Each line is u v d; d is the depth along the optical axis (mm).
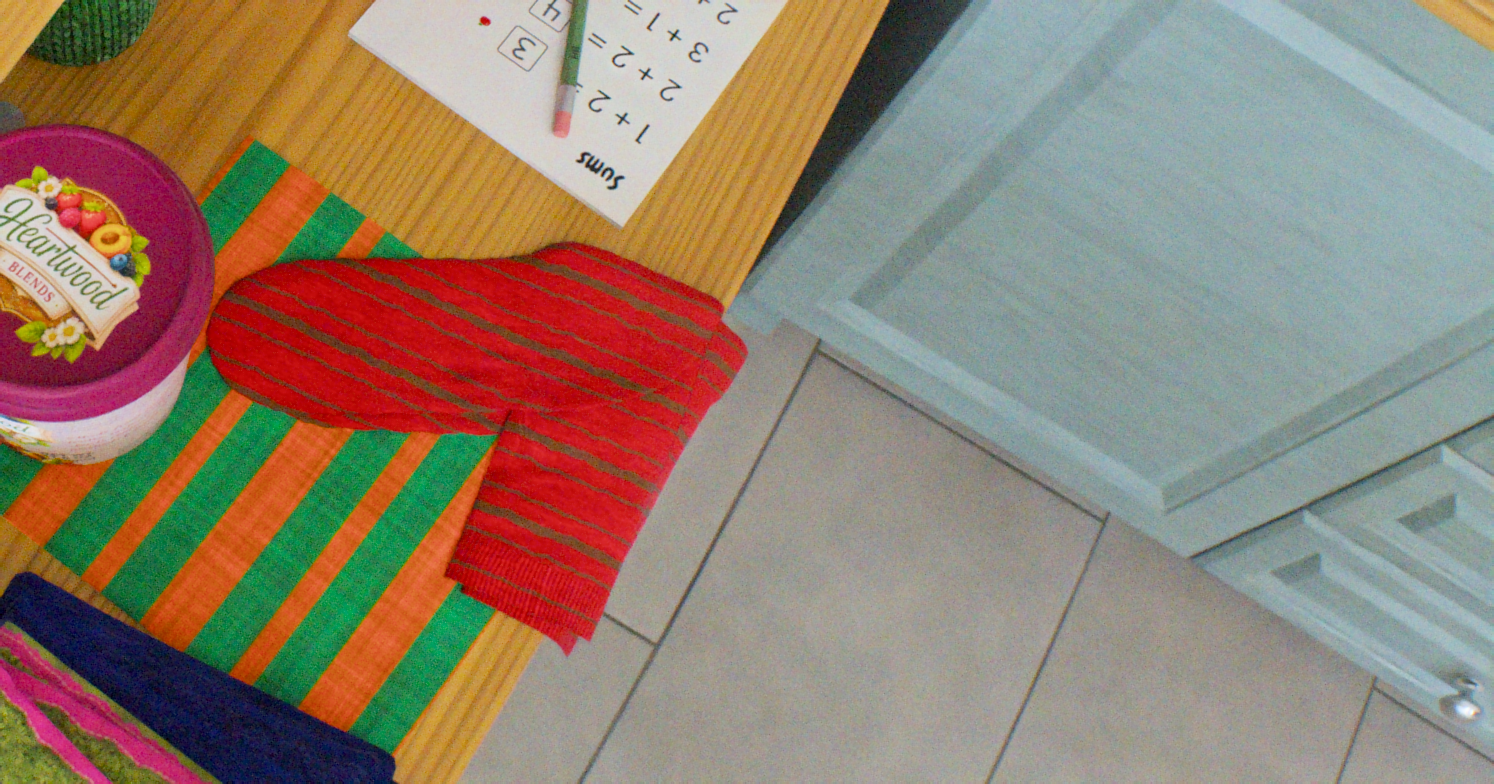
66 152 679
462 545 724
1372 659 1278
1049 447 1339
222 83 814
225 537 729
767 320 1516
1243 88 915
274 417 749
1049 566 1450
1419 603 1177
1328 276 984
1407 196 891
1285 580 1277
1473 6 749
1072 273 1148
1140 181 1031
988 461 1489
